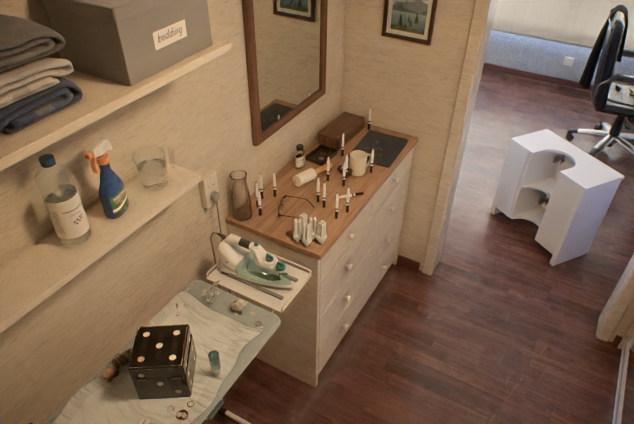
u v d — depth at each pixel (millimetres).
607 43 3691
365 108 2715
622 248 3345
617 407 2349
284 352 2482
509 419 2404
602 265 3219
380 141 2599
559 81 5280
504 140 4404
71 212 1273
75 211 1281
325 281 2133
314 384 2509
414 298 2985
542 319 2875
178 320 1723
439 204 2803
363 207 2213
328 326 2375
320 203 2199
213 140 1881
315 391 2506
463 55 2306
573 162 3193
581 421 2401
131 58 1115
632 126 4625
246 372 2585
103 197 1375
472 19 2188
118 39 1076
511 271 3168
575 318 2883
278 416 2402
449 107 2477
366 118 2747
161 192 1524
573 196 2916
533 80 5373
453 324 2839
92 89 1127
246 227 2078
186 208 1871
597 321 2868
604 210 3065
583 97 5073
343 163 2445
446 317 2877
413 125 2629
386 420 2393
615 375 2597
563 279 3119
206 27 1297
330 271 2159
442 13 2250
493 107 4882
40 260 1294
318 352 2369
